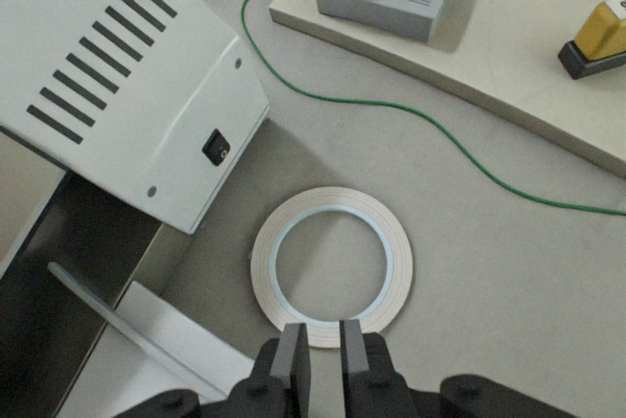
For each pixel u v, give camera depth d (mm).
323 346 227
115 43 163
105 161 167
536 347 211
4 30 137
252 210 270
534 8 272
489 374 211
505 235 237
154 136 179
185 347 187
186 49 183
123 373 187
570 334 210
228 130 231
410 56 272
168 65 179
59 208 229
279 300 240
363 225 254
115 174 171
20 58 142
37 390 191
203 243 267
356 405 69
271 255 251
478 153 258
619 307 210
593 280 218
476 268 233
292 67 307
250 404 72
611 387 196
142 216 217
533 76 252
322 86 296
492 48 265
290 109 293
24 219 148
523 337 215
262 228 258
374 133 275
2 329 207
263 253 252
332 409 219
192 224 239
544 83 249
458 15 279
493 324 220
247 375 179
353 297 240
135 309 198
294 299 245
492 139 260
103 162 167
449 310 228
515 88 251
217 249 264
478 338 219
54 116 153
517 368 209
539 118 241
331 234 255
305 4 306
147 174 180
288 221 257
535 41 262
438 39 274
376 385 74
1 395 193
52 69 150
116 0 161
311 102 292
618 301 211
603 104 237
